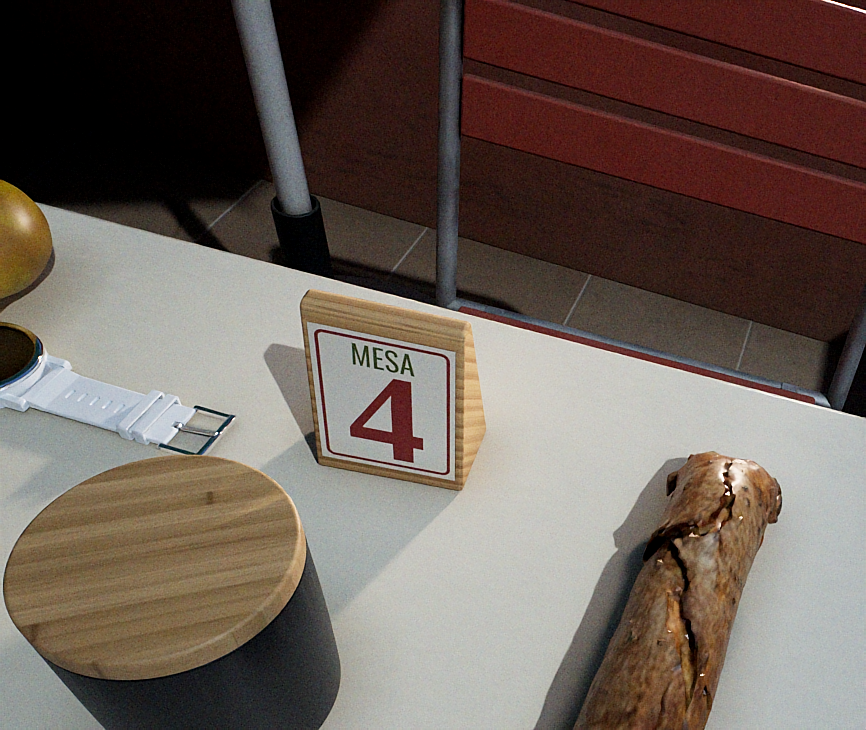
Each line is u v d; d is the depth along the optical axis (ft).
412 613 1.266
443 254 3.030
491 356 1.626
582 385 1.628
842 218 2.827
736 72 2.598
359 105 5.038
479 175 5.237
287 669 0.982
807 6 2.475
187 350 1.486
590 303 5.453
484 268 5.454
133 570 0.881
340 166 5.368
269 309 1.585
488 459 1.472
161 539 0.908
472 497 1.417
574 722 1.213
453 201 2.924
